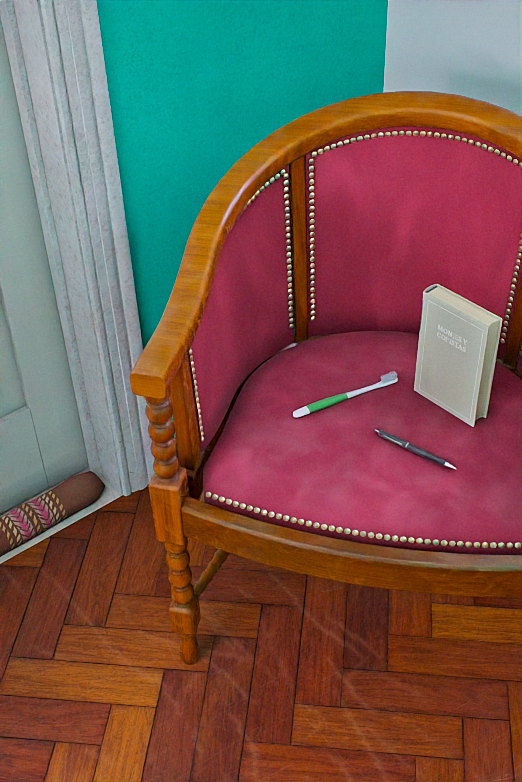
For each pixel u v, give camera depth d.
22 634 1.865
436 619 1.864
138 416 2.018
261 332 1.737
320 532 1.484
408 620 1.864
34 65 1.552
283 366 1.712
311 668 1.793
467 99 1.591
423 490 1.485
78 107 1.576
